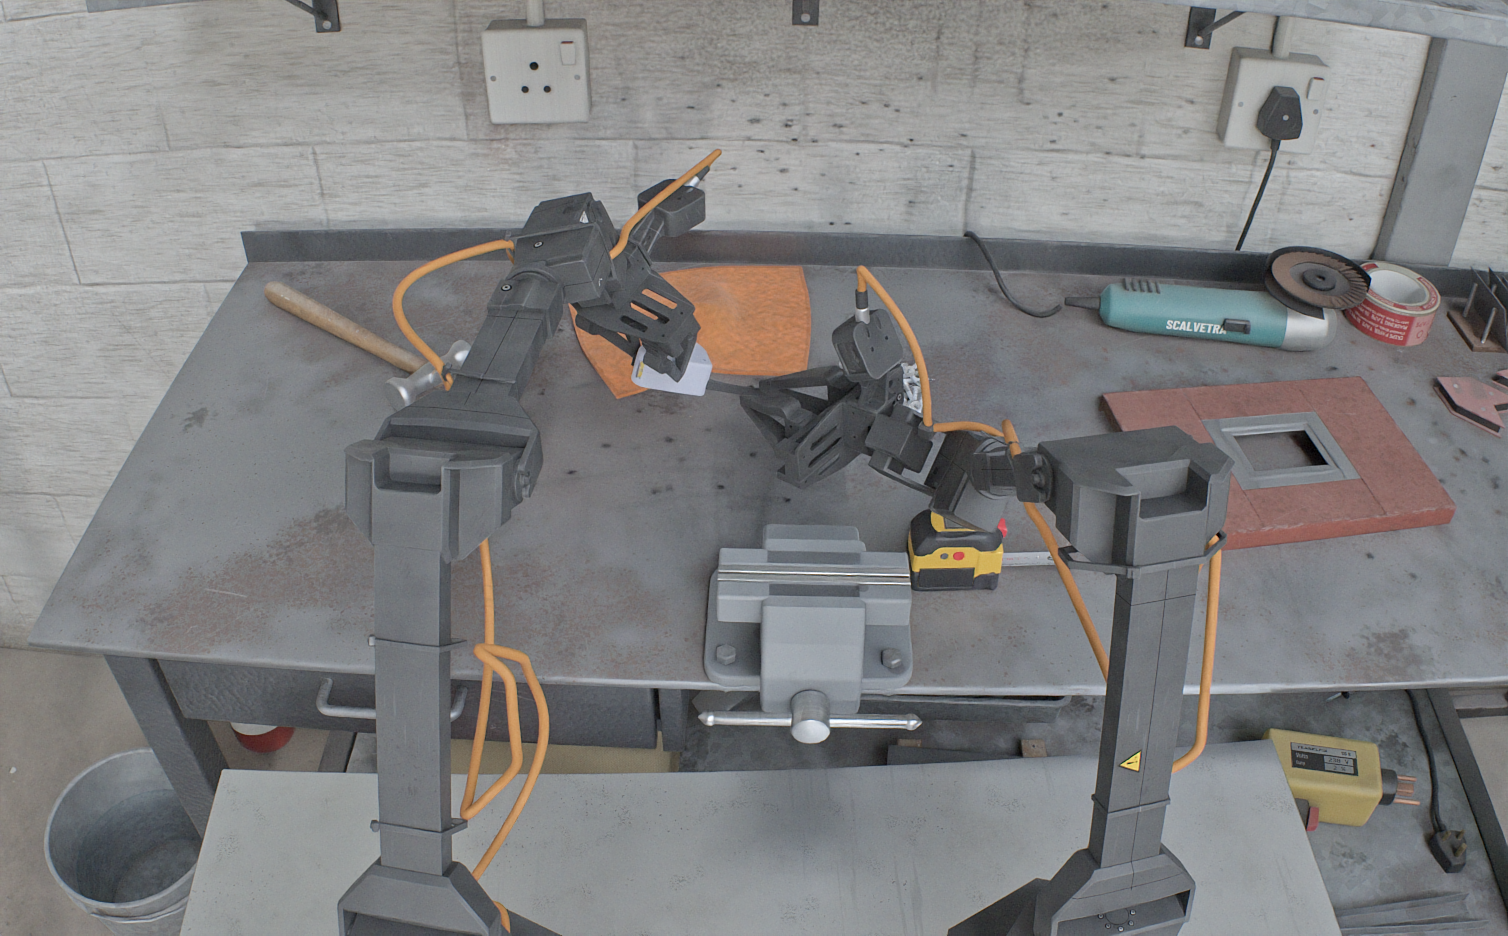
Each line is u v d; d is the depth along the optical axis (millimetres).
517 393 813
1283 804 982
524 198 1506
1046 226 1510
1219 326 1358
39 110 1418
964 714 1756
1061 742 1741
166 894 1483
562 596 1083
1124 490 631
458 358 1311
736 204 1507
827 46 1372
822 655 920
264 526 1144
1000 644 1044
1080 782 1007
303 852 941
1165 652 675
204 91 1410
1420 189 1406
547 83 1362
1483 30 978
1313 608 1073
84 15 1338
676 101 1419
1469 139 1357
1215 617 717
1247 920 899
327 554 1117
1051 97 1401
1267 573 1108
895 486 1198
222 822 958
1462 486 1203
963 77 1390
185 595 1072
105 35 1356
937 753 1704
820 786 1006
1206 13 1314
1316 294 1306
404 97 1419
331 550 1121
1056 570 1112
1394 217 1442
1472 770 1676
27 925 1674
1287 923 894
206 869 922
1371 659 1024
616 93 1414
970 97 1406
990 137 1438
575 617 1064
